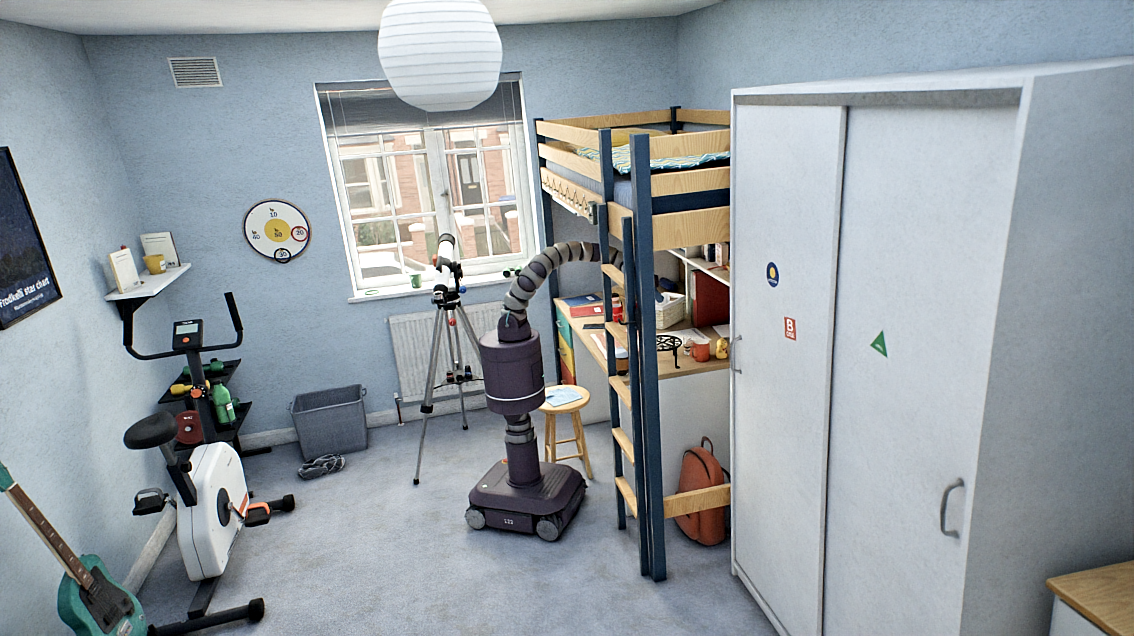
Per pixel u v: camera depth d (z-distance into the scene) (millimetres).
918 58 2389
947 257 1554
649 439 2761
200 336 3249
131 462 3352
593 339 3740
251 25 3385
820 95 1870
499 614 2880
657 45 4323
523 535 3364
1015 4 2017
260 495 3900
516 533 3383
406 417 4626
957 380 1581
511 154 4463
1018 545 1620
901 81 1629
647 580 3007
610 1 3258
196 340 3234
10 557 2447
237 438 4297
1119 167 1362
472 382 4610
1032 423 1516
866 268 1834
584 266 4641
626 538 3286
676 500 2899
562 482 3412
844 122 1818
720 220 2559
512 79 4186
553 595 2960
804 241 2057
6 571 2421
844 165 1864
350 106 4025
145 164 3825
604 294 2951
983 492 1543
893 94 1599
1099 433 1573
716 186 2514
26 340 2697
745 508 2786
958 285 1535
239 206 3997
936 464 1691
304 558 3335
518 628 2799
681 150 2438
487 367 3168
